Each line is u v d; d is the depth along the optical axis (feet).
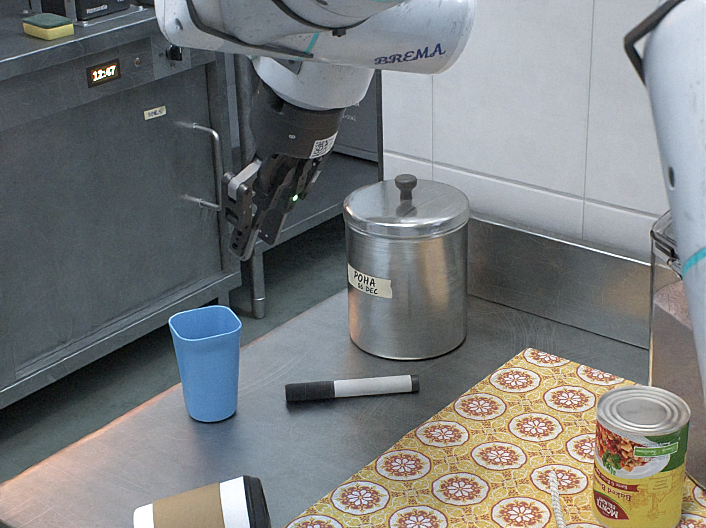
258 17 2.603
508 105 4.616
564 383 4.299
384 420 4.132
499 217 4.819
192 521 3.410
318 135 3.475
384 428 4.088
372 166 12.178
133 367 10.274
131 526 3.661
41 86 8.515
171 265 10.059
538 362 4.432
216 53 9.718
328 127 3.477
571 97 4.438
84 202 9.201
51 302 9.188
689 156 1.544
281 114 3.429
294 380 4.380
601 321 4.574
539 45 4.447
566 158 4.538
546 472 3.832
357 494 3.760
